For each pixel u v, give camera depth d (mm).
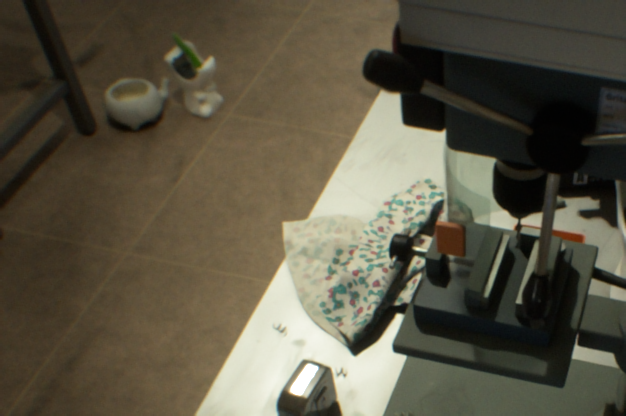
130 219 2329
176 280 2199
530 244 760
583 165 574
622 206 950
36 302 2136
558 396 925
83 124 2503
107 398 1967
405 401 913
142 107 2497
